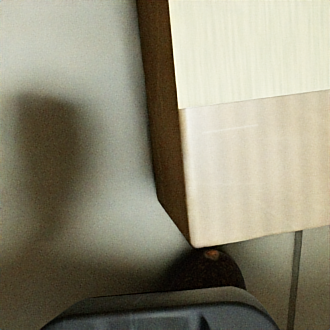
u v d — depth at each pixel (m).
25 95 0.251
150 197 0.273
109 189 0.268
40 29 0.247
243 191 0.216
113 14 0.252
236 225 0.219
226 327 0.109
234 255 0.289
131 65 0.258
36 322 0.275
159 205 0.275
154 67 0.234
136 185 0.270
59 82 0.253
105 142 0.263
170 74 0.208
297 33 0.207
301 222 0.224
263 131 0.213
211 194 0.214
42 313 0.275
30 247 0.266
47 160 0.259
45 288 0.272
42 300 0.273
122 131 0.264
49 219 0.265
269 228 0.222
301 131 0.216
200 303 0.110
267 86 0.209
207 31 0.200
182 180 0.215
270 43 0.206
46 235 0.267
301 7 0.205
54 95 0.254
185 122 0.206
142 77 0.260
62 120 0.257
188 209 0.215
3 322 0.272
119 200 0.270
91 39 0.252
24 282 0.269
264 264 0.293
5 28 0.244
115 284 0.279
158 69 0.227
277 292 0.298
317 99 0.214
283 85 0.210
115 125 0.262
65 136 0.259
